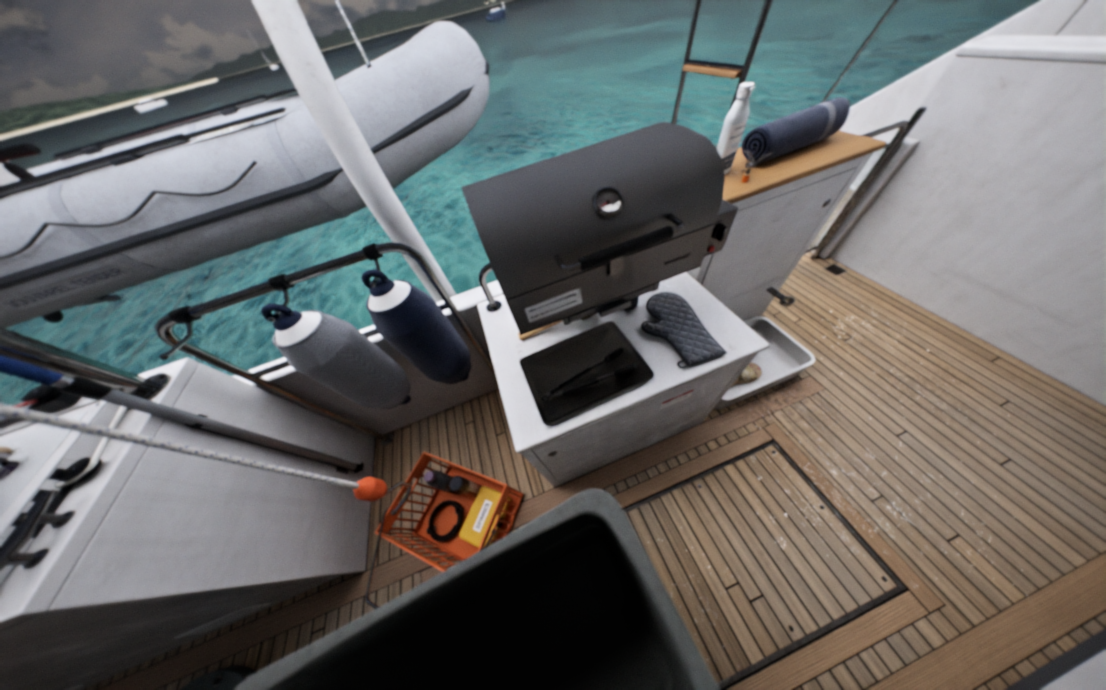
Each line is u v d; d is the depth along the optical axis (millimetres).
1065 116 907
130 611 592
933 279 1322
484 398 1484
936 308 1349
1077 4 1203
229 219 1180
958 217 1186
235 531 751
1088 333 1008
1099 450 957
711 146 498
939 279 1304
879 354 1284
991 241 1130
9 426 691
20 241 1038
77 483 587
